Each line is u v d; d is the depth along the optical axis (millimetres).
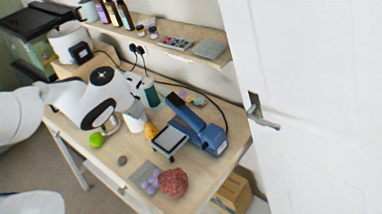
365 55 752
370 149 874
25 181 2318
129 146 1351
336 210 1098
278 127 989
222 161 1188
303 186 1156
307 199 1178
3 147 2635
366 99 807
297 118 1012
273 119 1085
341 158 963
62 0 2237
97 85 904
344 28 761
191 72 1587
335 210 1102
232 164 1195
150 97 1514
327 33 792
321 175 1068
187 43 1243
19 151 2613
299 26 836
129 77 1079
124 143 1373
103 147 1378
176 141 1261
